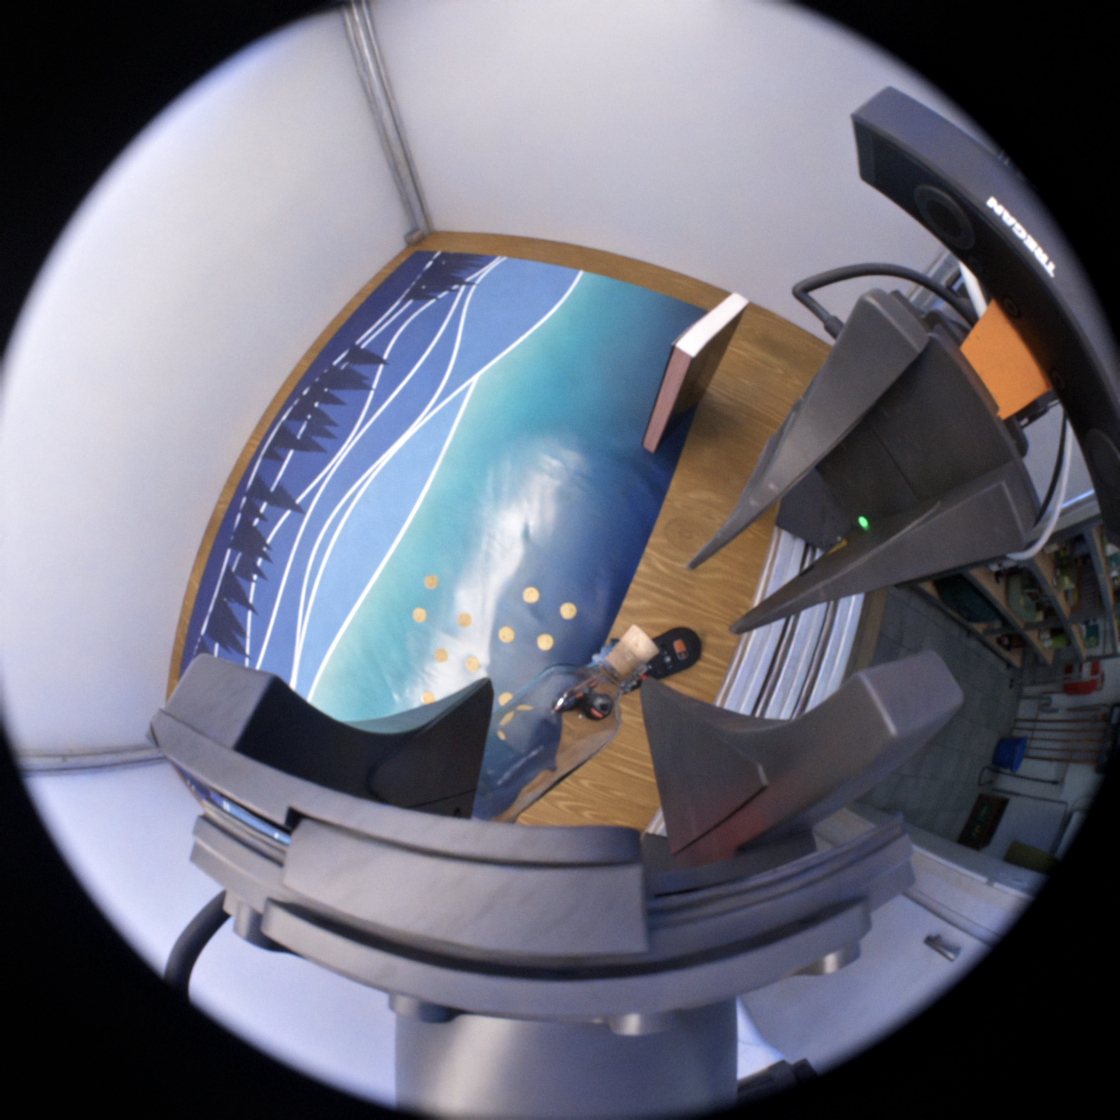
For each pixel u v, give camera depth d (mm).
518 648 455
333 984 171
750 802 51
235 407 489
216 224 218
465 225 653
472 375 552
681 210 460
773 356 555
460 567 481
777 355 556
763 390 536
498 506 498
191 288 258
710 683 437
